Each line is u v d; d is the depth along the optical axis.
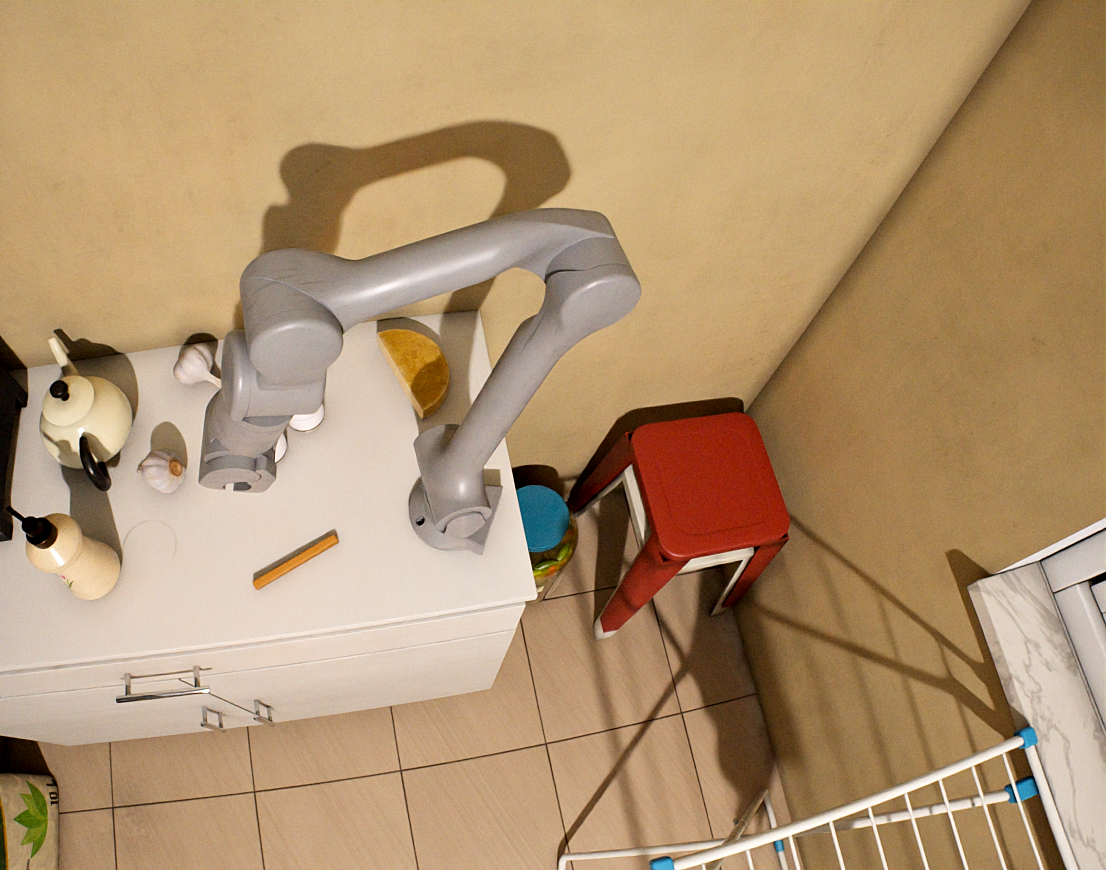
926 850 1.081
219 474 0.635
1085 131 0.679
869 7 0.694
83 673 0.805
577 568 1.784
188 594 0.820
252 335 0.449
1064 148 0.710
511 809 1.508
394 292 0.476
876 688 1.211
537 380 0.640
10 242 0.720
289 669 0.970
